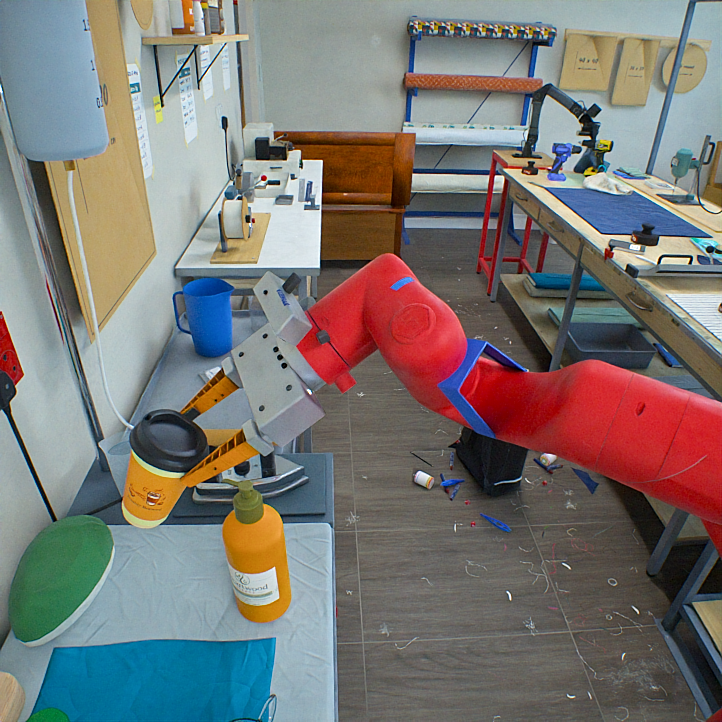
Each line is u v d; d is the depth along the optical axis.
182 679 0.675
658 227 2.334
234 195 1.922
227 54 2.728
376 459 2.324
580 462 0.412
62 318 0.835
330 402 2.666
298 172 2.803
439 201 4.888
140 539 0.864
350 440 2.427
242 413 1.348
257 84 3.954
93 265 1.010
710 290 1.779
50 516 0.966
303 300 1.728
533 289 3.281
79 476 1.089
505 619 1.694
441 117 4.503
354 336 0.511
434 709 1.455
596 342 2.824
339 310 0.511
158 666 0.688
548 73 4.350
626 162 4.769
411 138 3.543
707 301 1.688
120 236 1.146
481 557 1.899
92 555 0.749
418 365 0.451
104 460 0.994
